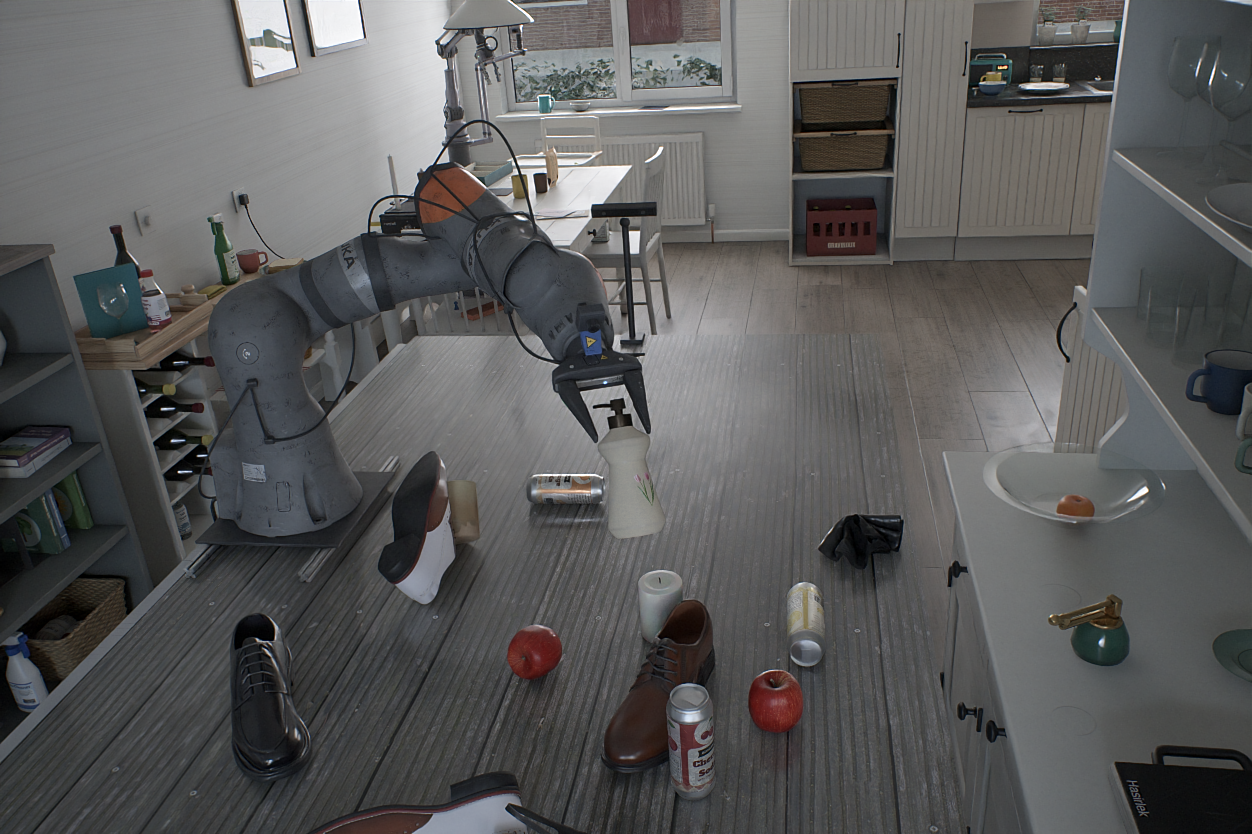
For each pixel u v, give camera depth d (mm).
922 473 3676
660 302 5608
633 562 1788
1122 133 1769
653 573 1582
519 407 2427
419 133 5825
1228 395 1445
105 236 3250
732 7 6167
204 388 3360
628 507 1266
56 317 2617
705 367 2579
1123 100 1746
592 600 1692
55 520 2737
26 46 2914
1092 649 1501
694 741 1235
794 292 5615
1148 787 1240
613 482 1282
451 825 1159
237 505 1943
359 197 5065
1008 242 5859
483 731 1423
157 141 3501
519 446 2236
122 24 3317
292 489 1883
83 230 3152
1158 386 1571
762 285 5764
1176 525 1837
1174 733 1376
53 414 2752
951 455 2132
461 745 1401
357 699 1503
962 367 4524
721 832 1236
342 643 1629
